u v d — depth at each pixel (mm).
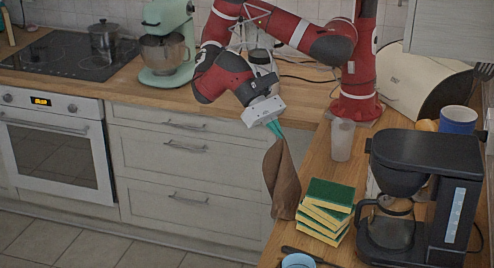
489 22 1462
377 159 1446
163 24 2427
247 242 2762
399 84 2347
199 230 2820
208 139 2534
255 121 1686
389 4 2585
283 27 2009
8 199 3241
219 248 2929
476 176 1375
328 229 1647
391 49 2478
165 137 2601
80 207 2997
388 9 2597
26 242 3054
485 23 1466
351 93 2241
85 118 2654
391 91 2376
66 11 3123
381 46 2690
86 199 2892
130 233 3074
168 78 2553
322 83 2589
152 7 2421
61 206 3037
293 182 1757
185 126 2484
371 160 1501
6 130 2825
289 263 1487
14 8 3218
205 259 2940
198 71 1891
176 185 2722
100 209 2959
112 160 2795
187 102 2436
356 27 2138
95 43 2911
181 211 2805
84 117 2632
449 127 1988
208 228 2806
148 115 2580
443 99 2266
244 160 2540
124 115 2621
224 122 2474
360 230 1663
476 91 2516
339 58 2011
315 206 1641
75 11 3106
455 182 1395
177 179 2702
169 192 2757
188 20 2636
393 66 2405
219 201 2690
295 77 2633
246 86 1716
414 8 1503
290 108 2387
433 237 1491
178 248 3011
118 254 2973
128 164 2760
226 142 2513
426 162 1412
